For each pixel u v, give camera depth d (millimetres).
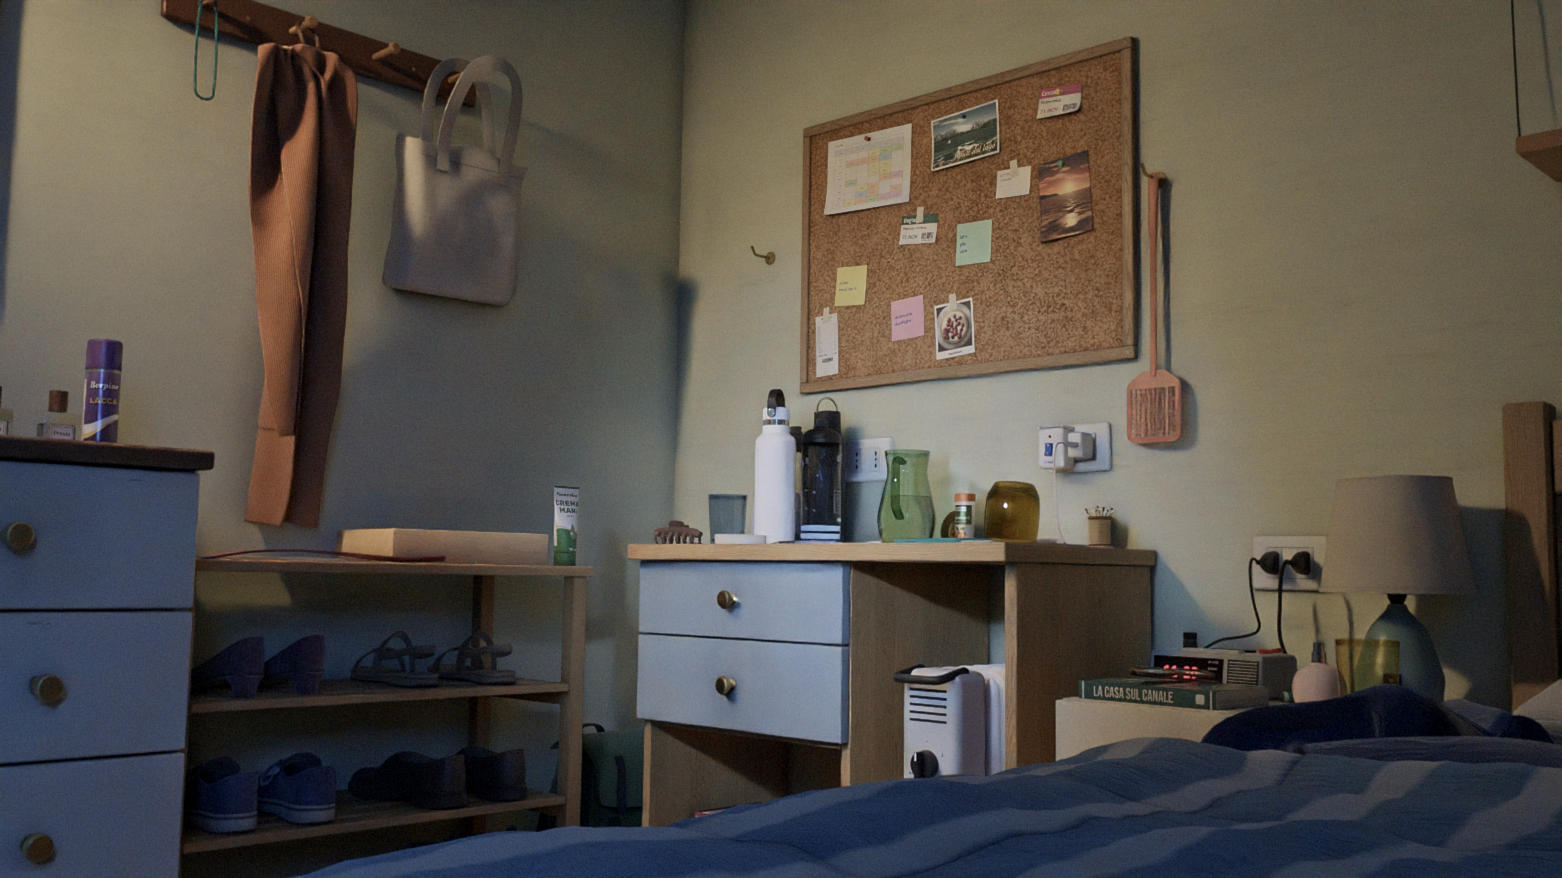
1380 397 2011
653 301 3030
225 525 2321
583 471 2867
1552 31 1891
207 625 2290
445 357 2645
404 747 2538
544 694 2468
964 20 2591
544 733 2762
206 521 2299
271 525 2379
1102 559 2115
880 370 2650
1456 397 1939
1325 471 2058
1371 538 1800
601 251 2933
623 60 3006
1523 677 1799
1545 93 1891
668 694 2416
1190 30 2268
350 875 576
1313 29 2124
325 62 2381
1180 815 796
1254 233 2164
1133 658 2172
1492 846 714
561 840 631
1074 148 2390
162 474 1795
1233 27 2216
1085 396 2349
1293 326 2109
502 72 2561
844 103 2785
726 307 2974
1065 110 2403
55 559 1697
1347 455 2037
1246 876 601
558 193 2860
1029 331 2424
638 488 2971
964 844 685
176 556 1802
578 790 2411
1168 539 2223
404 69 2594
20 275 2114
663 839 666
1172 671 1876
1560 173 1831
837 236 2754
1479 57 1954
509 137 2618
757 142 2949
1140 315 2290
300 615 2408
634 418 2973
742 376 2924
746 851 643
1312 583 2049
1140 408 2246
